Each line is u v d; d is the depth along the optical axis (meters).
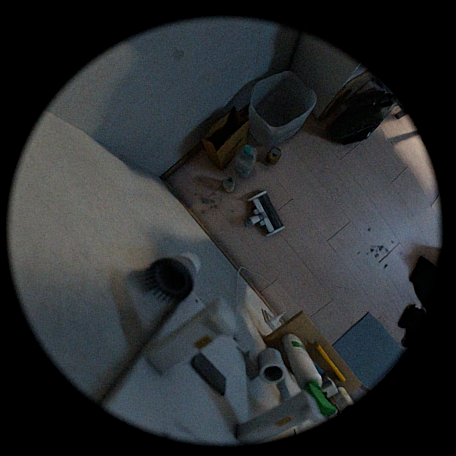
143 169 0.839
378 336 1.066
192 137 0.937
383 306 1.062
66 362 0.116
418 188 1.019
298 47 0.745
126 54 0.373
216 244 1.051
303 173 1.065
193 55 0.508
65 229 0.211
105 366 0.142
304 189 1.068
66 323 0.140
